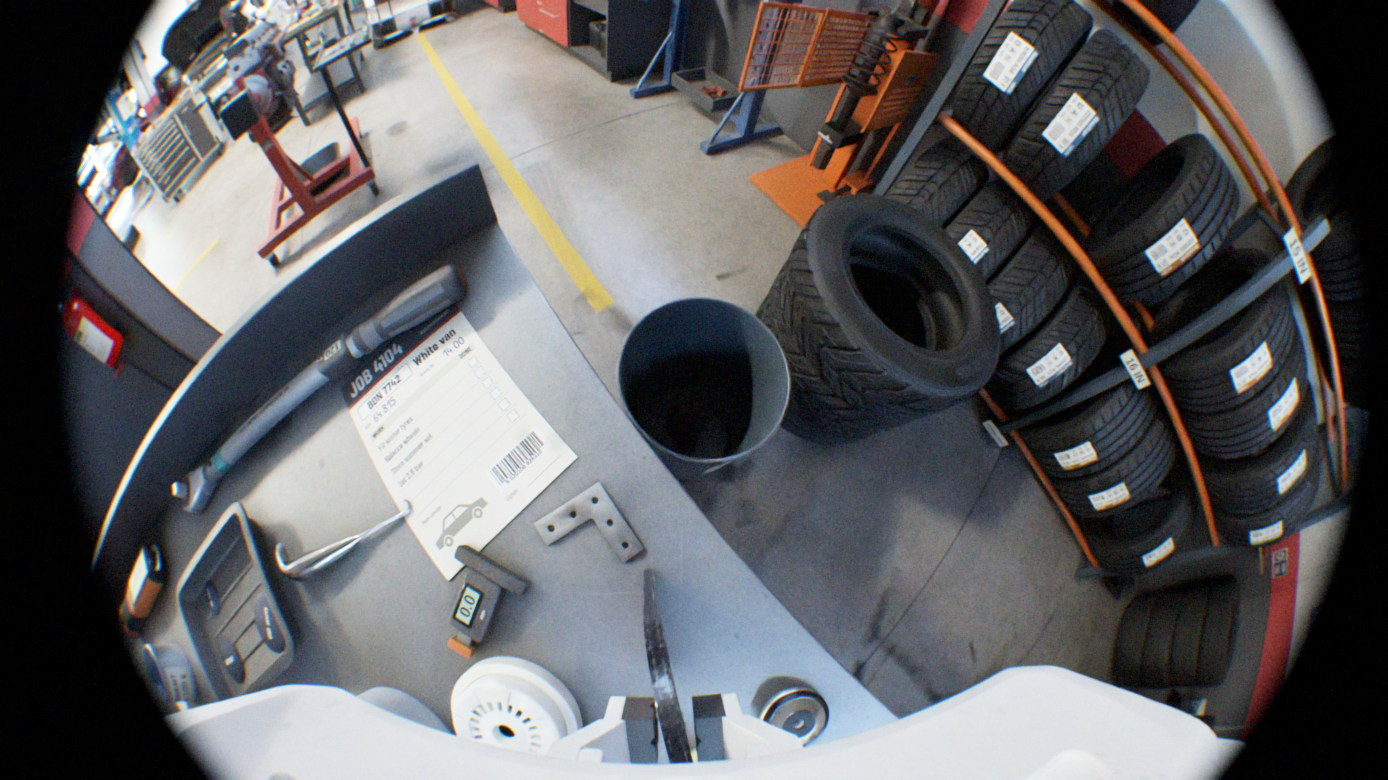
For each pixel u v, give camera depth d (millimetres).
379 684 147
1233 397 359
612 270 1398
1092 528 1078
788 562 1052
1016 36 531
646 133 1829
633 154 1728
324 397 235
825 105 1724
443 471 241
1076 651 948
